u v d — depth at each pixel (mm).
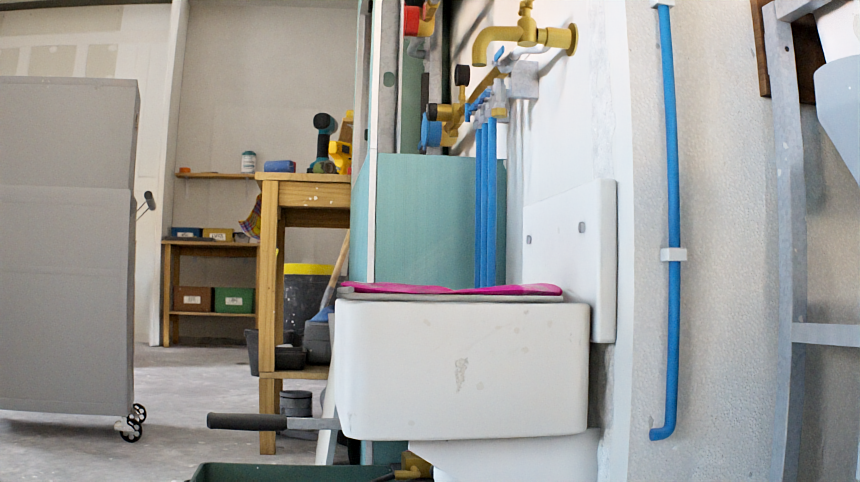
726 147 906
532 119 1299
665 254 863
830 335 770
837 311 926
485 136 1367
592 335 920
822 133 939
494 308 885
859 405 926
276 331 2698
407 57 2088
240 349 5536
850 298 932
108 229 2007
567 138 1117
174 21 5523
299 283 4080
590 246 938
